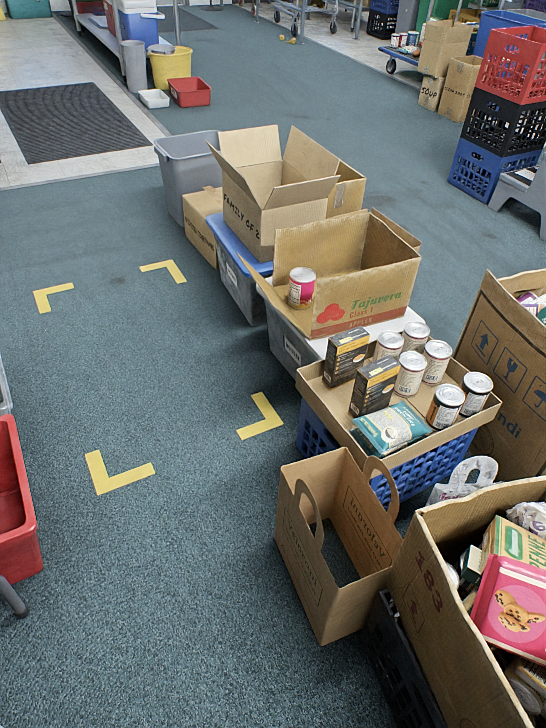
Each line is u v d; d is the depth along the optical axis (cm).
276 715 114.6
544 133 288.2
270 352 201.0
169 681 118.4
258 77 468.2
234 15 662.2
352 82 470.3
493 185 294.5
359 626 126.5
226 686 118.2
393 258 169.7
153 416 175.0
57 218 268.3
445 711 91.3
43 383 183.7
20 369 188.2
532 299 153.5
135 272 236.1
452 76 394.2
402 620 104.2
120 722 112.3
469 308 227.9
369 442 132.7
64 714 112.9
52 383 183.9
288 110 406.8
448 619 82.2
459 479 136.6
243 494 154.8
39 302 216.8
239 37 576.5
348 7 613.5
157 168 318.1
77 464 159.8
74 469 158.4
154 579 135.1
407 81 480.8
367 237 180.4
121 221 269.1
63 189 292.2
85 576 134.9
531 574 78.3
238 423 174.5
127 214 274.8
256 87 446.3
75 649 122.3
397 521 150.6
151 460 162.1
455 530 101.1
